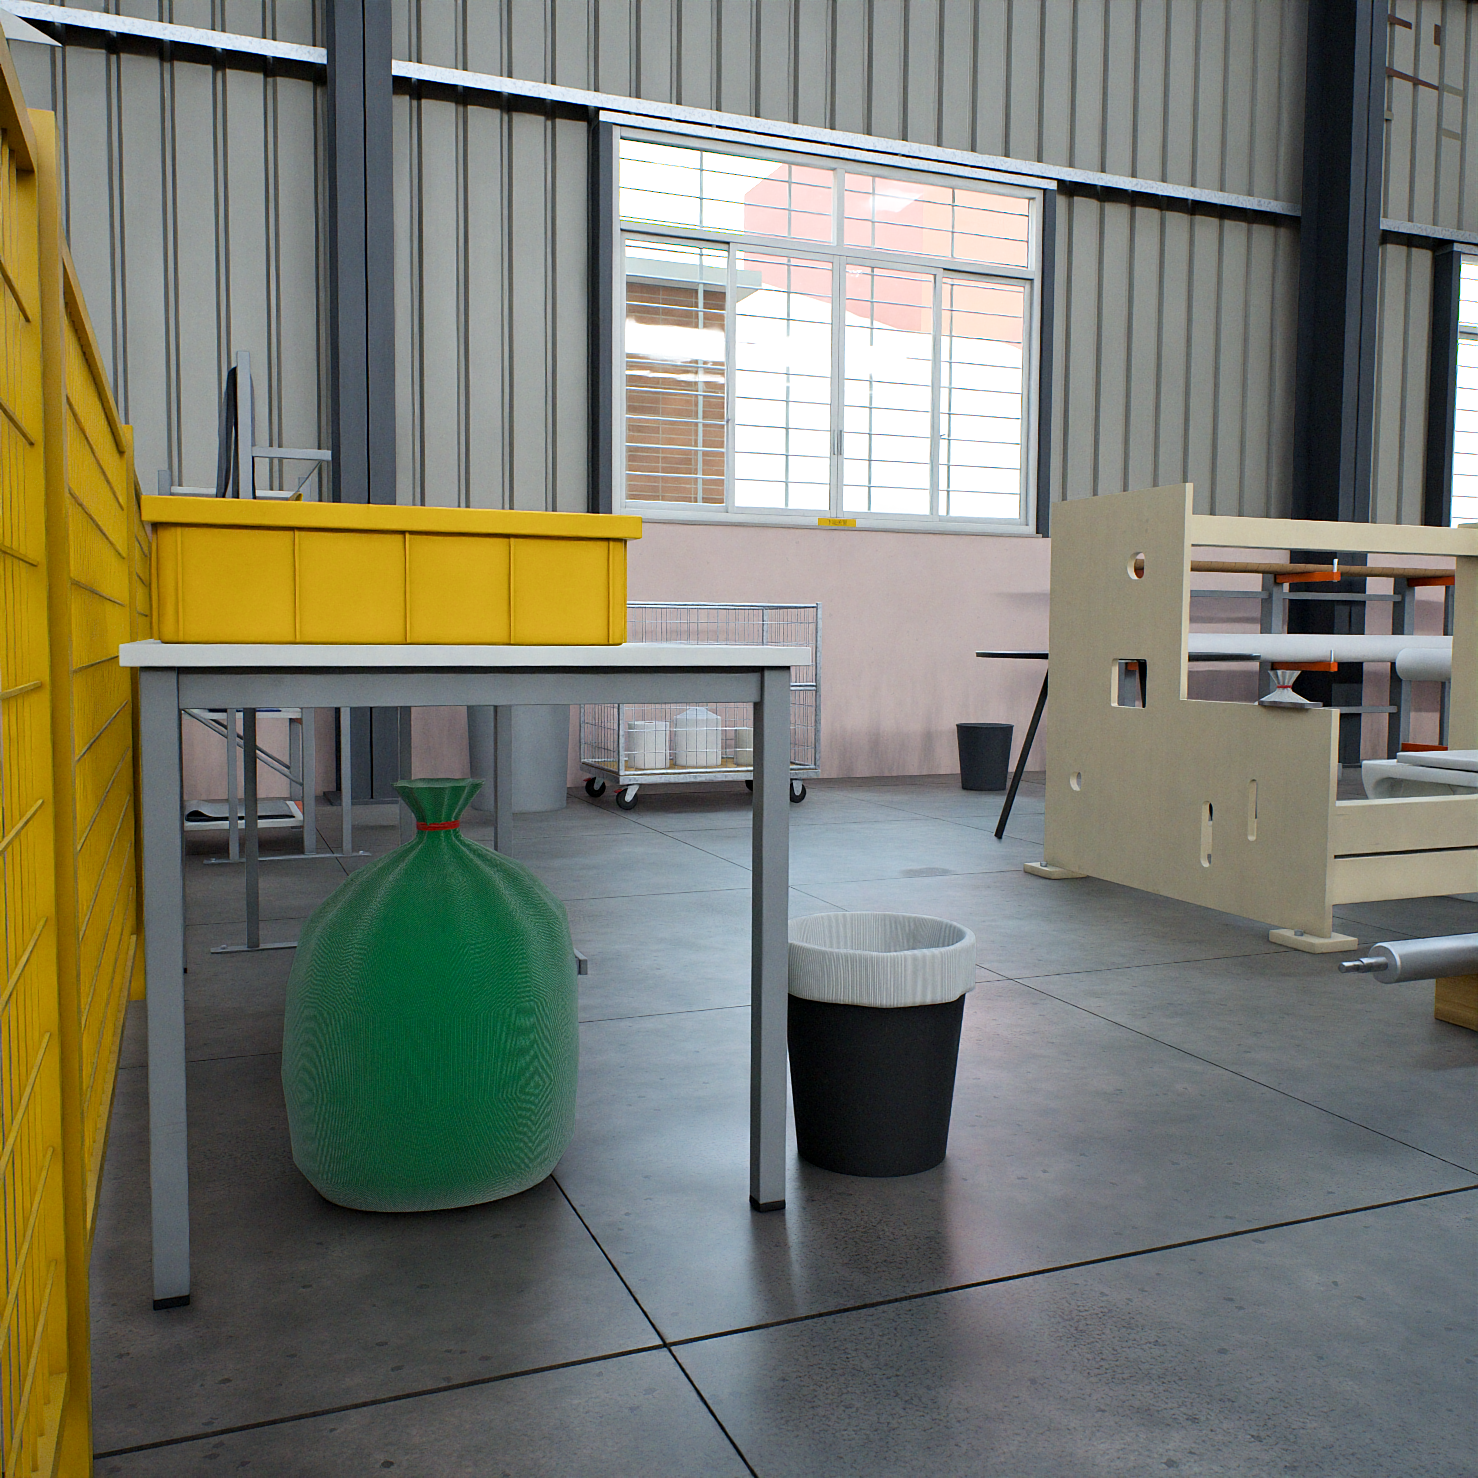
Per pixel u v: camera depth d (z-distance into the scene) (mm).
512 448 7210
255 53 6616
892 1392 1452
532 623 1765
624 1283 1698
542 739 6186
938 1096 2049
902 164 7769
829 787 7325
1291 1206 1937
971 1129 2232
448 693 1705
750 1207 1921
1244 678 8896
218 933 3650
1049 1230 1853
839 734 7833
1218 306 8857
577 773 7272
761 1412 1413
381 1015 1810
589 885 4393
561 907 2076
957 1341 1558
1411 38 9286
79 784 1616
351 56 6243
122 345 6510
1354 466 8605
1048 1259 1766
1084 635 4468
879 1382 1471
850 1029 2000
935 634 8023
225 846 5143
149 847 1579
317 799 6626
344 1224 1856
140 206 6474
